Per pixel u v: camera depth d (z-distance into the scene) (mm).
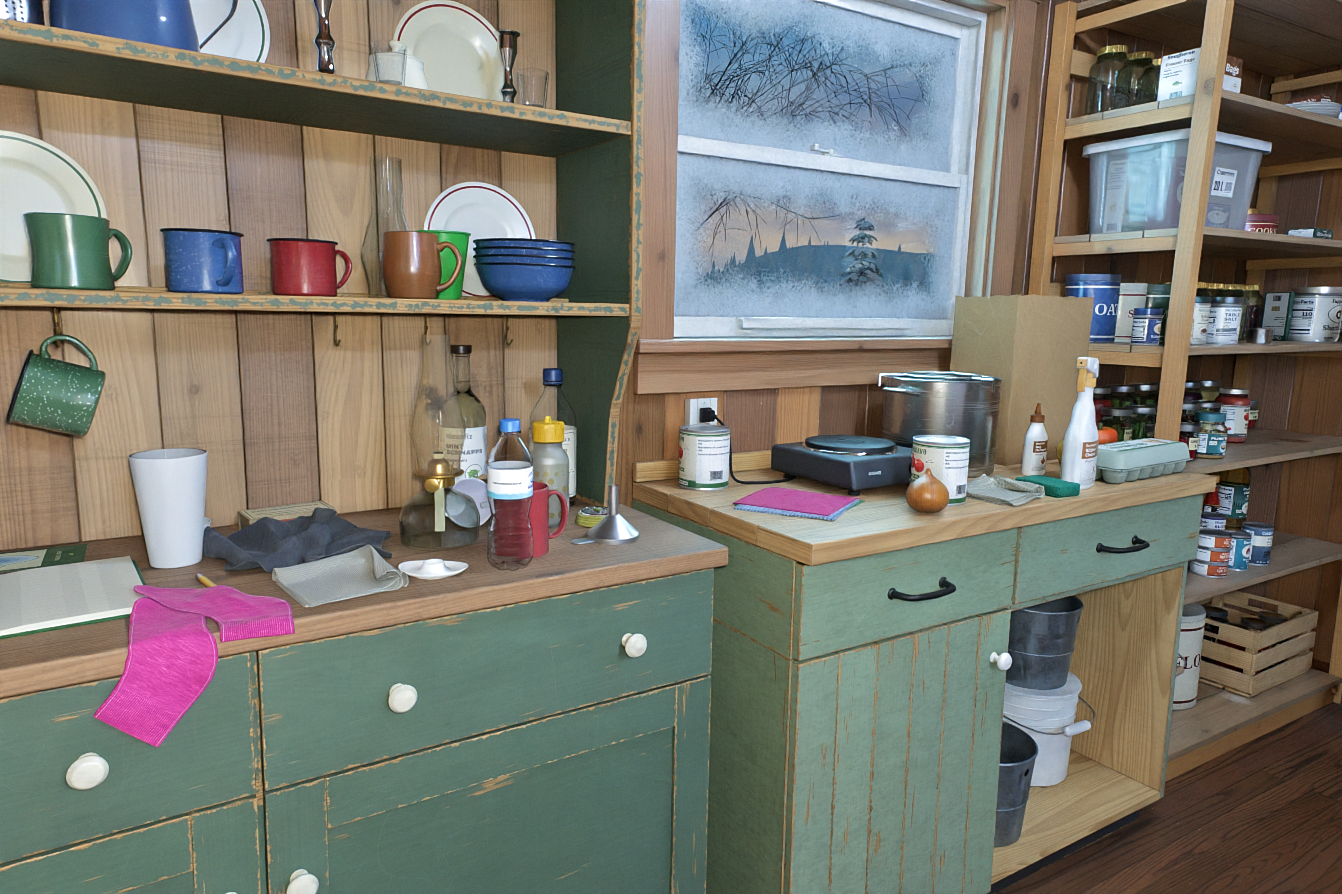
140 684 897
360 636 1029
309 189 1364
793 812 1412
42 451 1231
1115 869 1973
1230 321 2339
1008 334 2004
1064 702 2072
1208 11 1964
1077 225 2457
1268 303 2746
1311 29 2406
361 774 1054
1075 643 2255
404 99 1164
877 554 1434
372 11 1378
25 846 881
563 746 1204
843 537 1364
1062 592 1738
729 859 1570
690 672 1307
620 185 1391
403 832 1102
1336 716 2763
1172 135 2111
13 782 868
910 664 1518
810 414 2018
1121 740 2172
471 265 1502
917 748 1560
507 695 1145
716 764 1584
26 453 1221
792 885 1433
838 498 1619
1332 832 2147
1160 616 2068
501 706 1143
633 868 1310
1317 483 2910
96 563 1137
